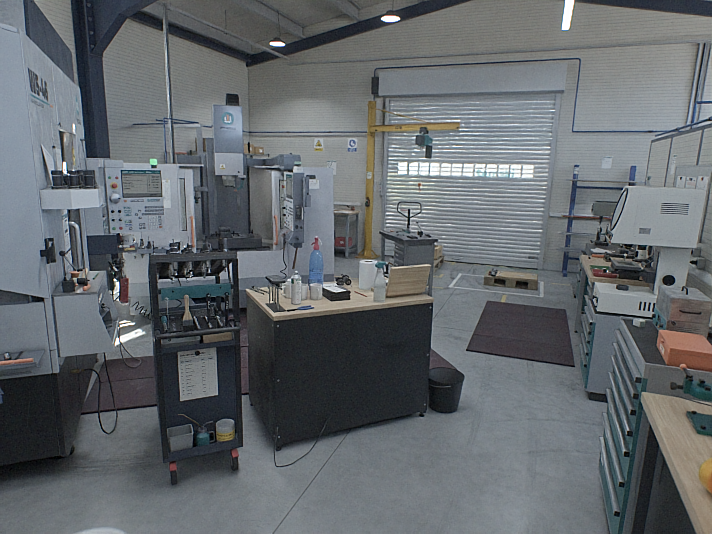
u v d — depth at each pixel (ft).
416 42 29.505
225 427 9.164
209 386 9.264
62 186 8.296
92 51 21.360
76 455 9.819
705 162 13.234
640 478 6.576
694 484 4.635
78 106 13.027
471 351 15.890
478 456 10.113
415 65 29.782
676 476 4.834
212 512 8.309
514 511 8.508
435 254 28.945
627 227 11.857
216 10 27.271
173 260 8.170
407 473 9.494
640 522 6.676
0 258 7.261
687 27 24.666
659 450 6.740
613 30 25.811
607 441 8.731
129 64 24.392
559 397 12.836
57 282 8.926
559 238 28.723
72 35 21.379
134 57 24.642
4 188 7.262
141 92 25.282
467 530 8.035
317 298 10.649
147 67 25.492
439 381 12.496
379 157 31.691
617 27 25.723
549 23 26.807
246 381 13.187
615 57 26.009
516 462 9.936
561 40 26.755
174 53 27.198
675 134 16.646
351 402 10.667
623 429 7.534
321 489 8.965
